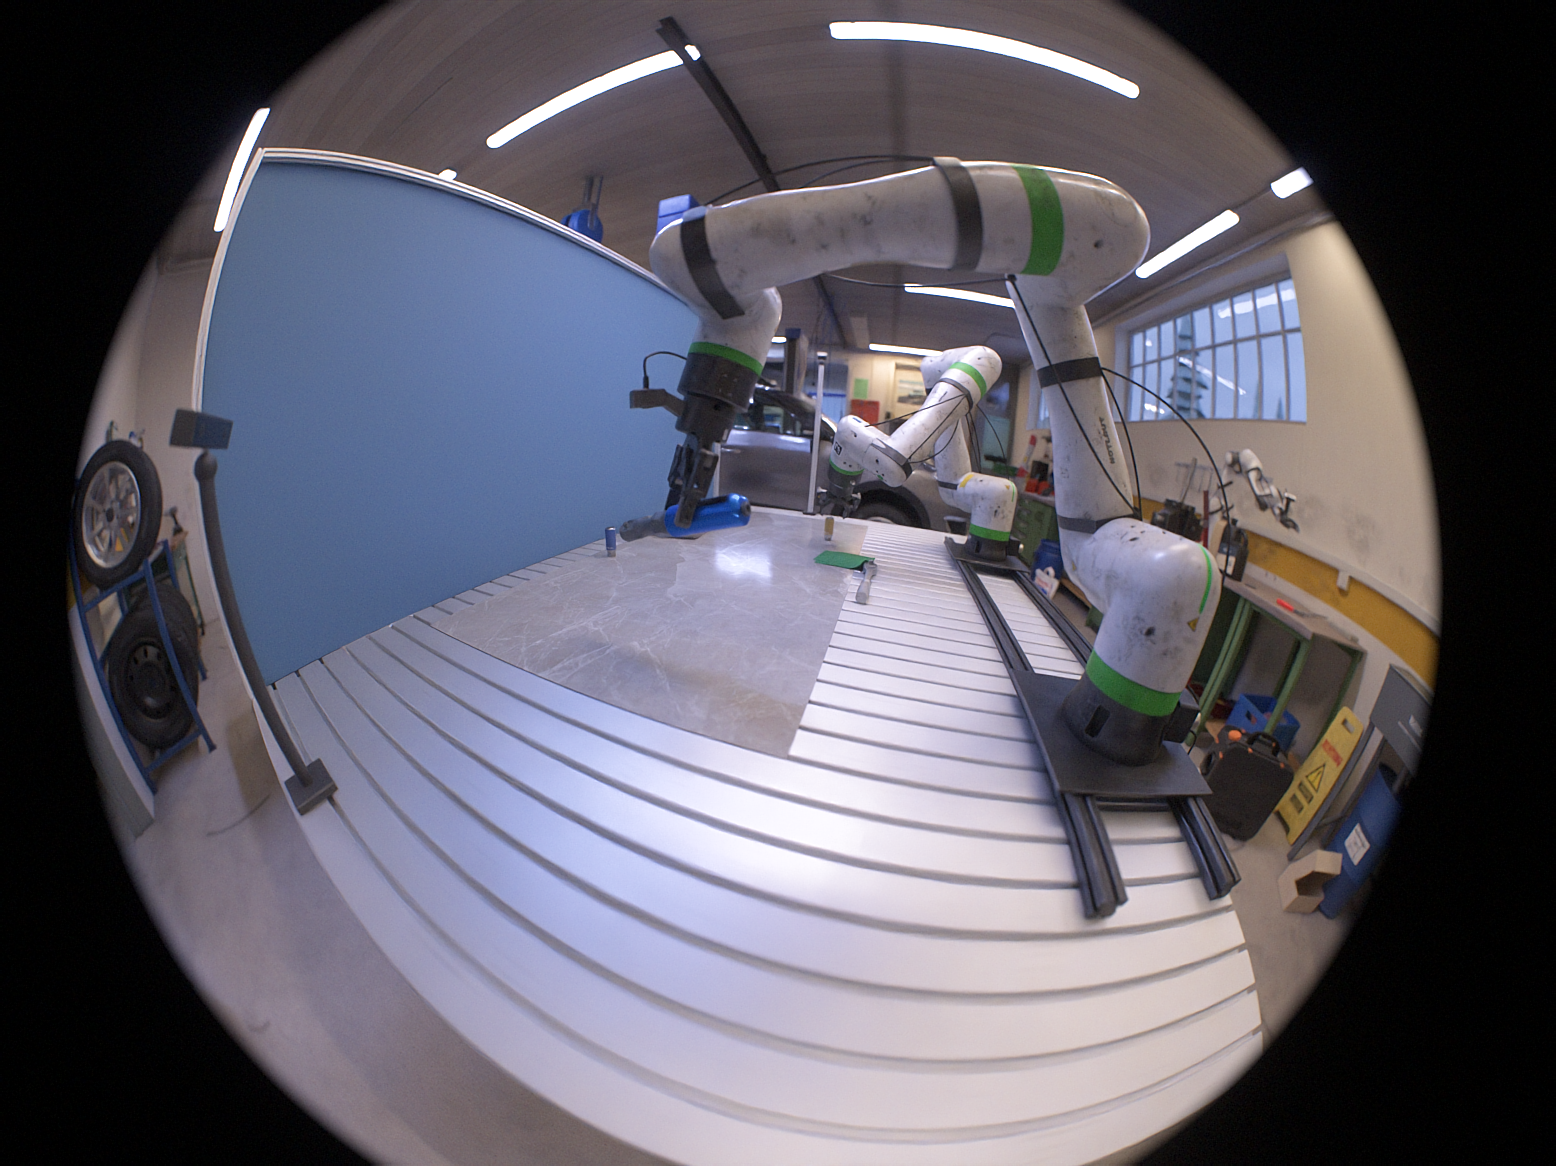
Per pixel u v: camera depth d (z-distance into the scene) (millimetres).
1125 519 381
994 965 178
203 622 1258
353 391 416
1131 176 895
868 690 537
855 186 254
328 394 372
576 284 831
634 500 1337
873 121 1394
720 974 192
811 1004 172
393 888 190
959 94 934
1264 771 573
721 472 3480
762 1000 175
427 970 136
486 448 739
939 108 1113
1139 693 300
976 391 893
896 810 337
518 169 1698
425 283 464
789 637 667
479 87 701
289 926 319
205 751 551
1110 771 306
